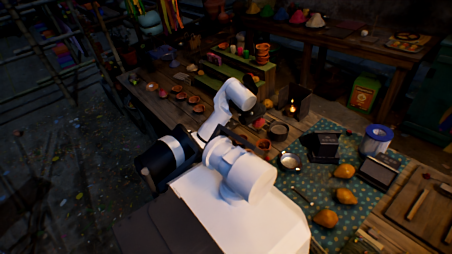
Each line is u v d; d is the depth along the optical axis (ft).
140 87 6.099
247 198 1.073
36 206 6.966
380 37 6.868
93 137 9.064
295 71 10.763
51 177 7.770
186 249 1.182
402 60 6.084
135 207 6.503
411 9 9.568
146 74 6.611
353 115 8.110
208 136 2.740
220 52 5.341
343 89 9.124
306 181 3.396
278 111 4.654
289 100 4.681
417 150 6.701
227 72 5.104
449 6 8.689
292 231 1.215
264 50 4.376
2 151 9.148
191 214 1.329
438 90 5.988
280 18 8.558
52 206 6.896
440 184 3.042
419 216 2.782
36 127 10.088
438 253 2.530
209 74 5.873
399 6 9.832
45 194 7.267
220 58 5.262
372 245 2.625
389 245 2.648
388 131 3.321
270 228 1.230
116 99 8.943
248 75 2.570
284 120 4.434
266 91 4.842
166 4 2.475
